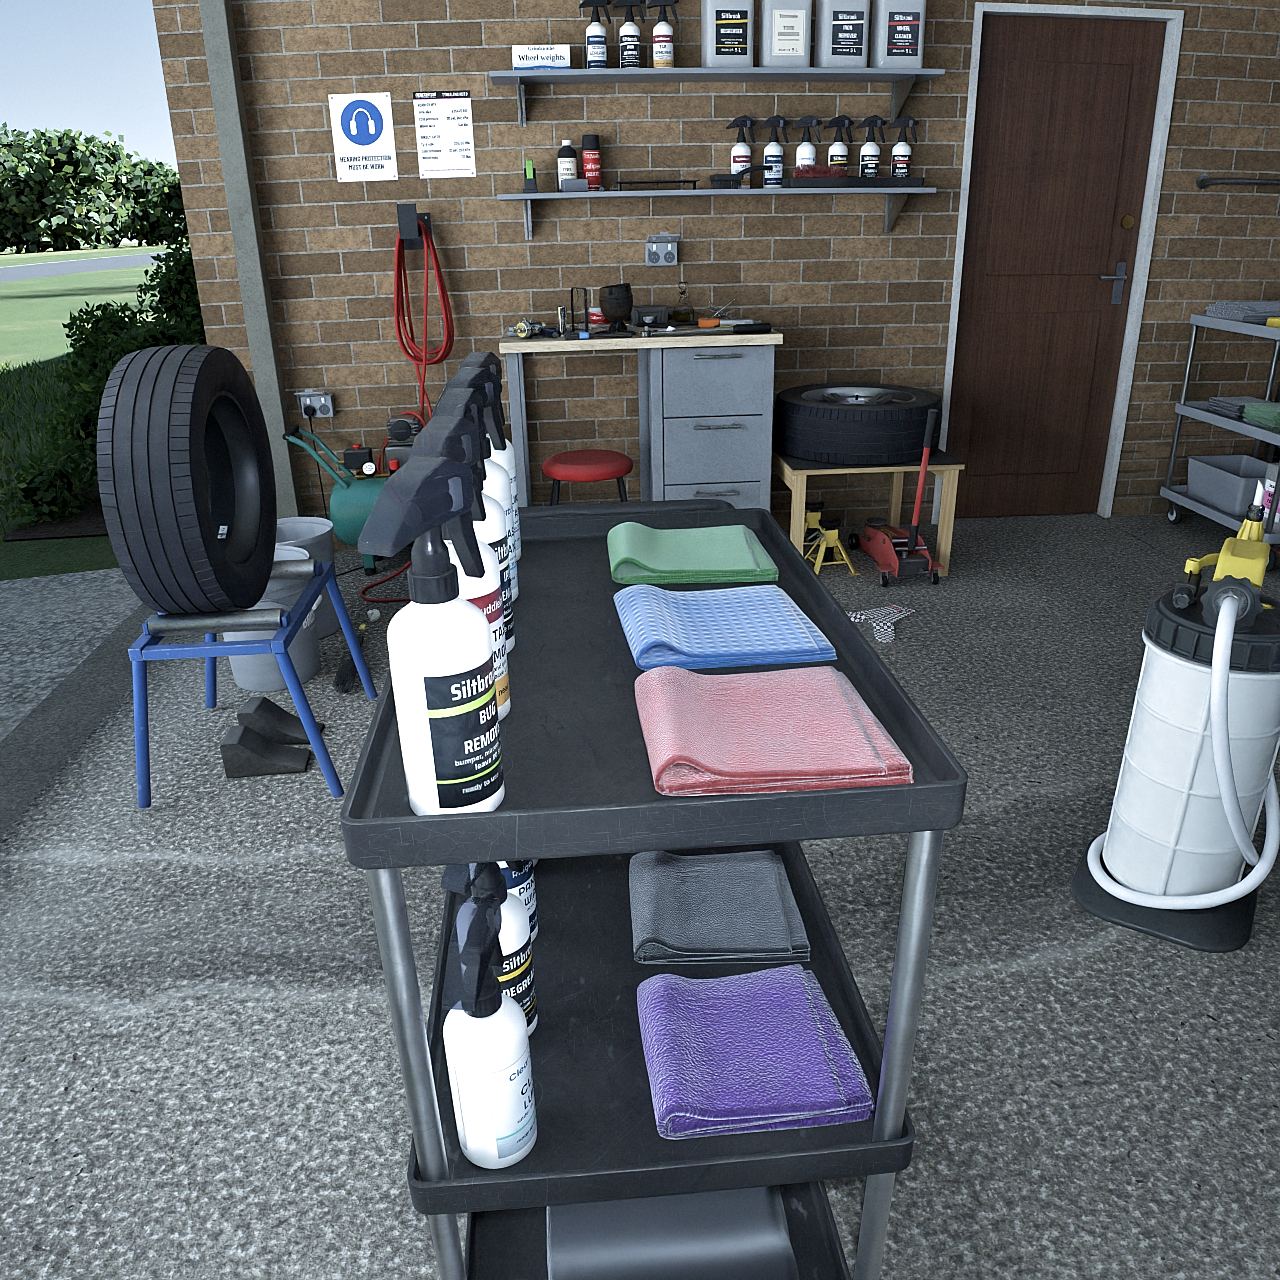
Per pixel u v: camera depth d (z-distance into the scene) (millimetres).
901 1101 837
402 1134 1478
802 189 3526
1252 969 1746
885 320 3974
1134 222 3940
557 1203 837
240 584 2257
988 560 3876
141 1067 1600
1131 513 4407
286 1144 1461
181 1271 1270
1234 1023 1629
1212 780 1727
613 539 1271
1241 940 1802
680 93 3576
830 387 3901
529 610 1105
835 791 690
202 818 2296
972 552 3971
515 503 1235
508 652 999
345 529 3762
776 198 3752
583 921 1178
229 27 3258
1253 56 3666
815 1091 909
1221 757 1519
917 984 783
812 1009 1005
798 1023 989
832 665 953
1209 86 3701
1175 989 1710
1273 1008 1656
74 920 1954
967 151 3725
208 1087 1562
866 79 3540
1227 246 3959
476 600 803
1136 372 4145
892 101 3641
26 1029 1677
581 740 828
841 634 999
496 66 3489
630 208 3724
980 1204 1343
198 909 1985
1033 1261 1261
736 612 1061
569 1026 1022
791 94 3607
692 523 1356
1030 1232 1300
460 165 3611
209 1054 1627
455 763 693
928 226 3839
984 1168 1397
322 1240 1315
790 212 3777
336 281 3738
